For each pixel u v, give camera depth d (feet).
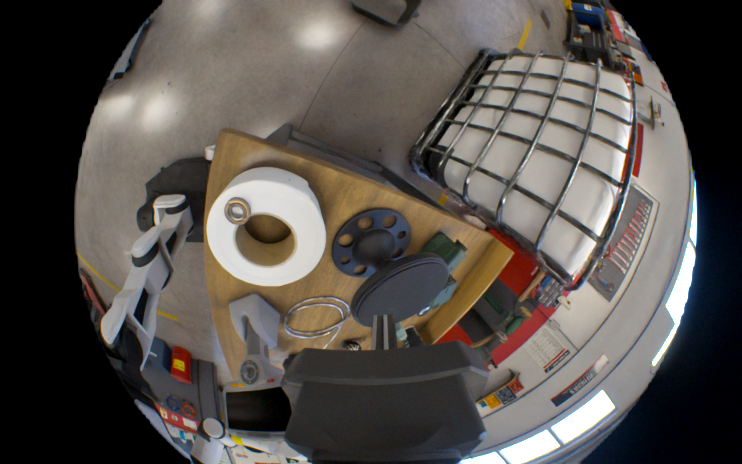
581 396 2.155
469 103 3.131
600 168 1.241
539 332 5.320
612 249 3.620
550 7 2.394
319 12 1.875
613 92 0.849
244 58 1.837
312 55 2.345
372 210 0.995
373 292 0.686
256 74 2.112
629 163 0.819
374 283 0.679
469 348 0.299
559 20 2.901
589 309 3.893
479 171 2.631
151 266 0.880
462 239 1.522
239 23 1.349
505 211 2.318
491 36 3.101
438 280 0.859
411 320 1.937
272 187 0.586
